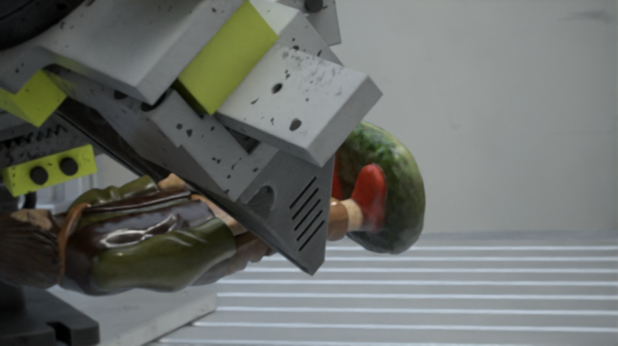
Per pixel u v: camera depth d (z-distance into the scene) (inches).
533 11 49.25
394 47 50.21
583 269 42.92
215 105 14.94
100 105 15.80
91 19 15.50
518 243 47.70
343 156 19.31
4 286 35.90
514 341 34.71
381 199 18.77
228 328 37.61
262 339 36.22
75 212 17.41
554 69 49.24
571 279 41.54
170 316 37.35
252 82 14.93
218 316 39.08
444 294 40.41
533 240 48.11
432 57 50.11
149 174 19.04
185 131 14.96
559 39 49.10
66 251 16.99
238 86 15.01
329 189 17.09
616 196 49.09
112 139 18.67
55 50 15.49
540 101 49.48
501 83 49.86
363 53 50.44
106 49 15.01
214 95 14.91
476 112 50.15
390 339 35.54
